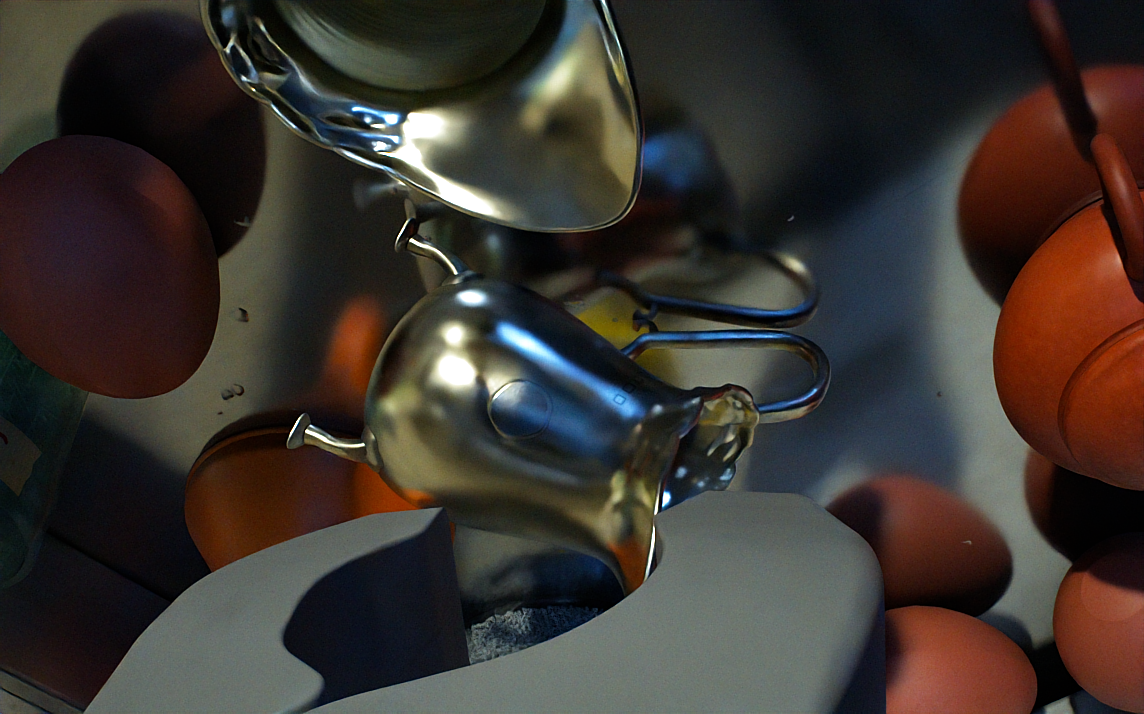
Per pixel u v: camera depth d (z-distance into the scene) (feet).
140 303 0.981
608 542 1.013
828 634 0.388
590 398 1.016
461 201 0.704
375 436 1.057
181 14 0.985
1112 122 1.007
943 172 1.057
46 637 1.417
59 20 0.991
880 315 1.176
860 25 0.964
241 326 1.230
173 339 1.027
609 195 0.679
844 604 0.408
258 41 0.675
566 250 1.143
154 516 1.455
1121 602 1.257
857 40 0.973
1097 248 0.968
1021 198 1.070
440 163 0.707
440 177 0.708
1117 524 1.377
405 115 0.713
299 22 0.705
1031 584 1.462
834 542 0.478
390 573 0.539
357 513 1.317
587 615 1.496
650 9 0.966
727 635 0.396
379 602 0.531
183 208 1.012
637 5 0.965
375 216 1.126
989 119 1.016
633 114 0.645
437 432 1.021
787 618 0.403
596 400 1.016
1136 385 0.957
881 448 1.305
